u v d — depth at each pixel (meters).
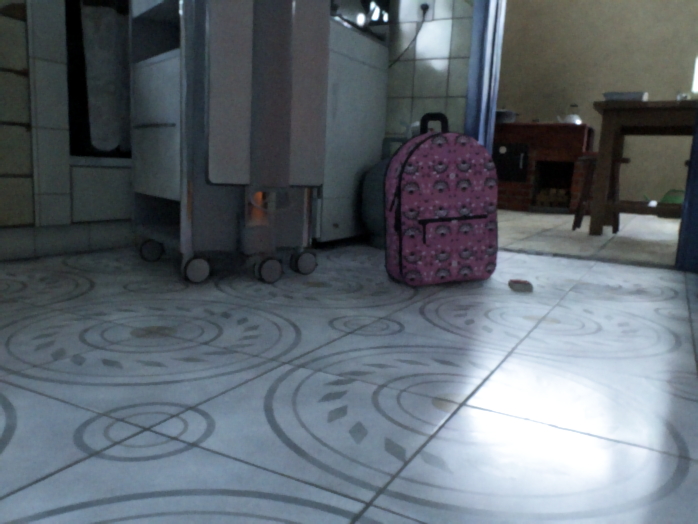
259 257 1.633
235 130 1.493
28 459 0.651
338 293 1.568
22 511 0.558
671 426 0.822
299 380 0.923
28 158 1.795
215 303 1.394
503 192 5.633
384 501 0.600
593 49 5.750
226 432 0.735
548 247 2.821
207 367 0.961
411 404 0.850
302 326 1.231
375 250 2.426
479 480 0.650
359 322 1.284
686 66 5.413
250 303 1.412
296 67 1.565
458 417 0.813
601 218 3.500
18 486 0.599
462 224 1.693
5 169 1.738
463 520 0.574
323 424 0.770
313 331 1.198
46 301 1.339
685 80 5.428
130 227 2.200
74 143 2.401
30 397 0.814
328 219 2.364
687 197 2.283
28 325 1.149
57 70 1.845
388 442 0.729
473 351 1.117
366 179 2.475
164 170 1.648
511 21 6.075
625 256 2.624
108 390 0.850
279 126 1.544
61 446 0.682
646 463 0.710
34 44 1.773
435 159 1.648
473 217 1.701
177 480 0.622
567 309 1.512
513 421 0.809
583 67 5.809
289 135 1.573
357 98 2.460
